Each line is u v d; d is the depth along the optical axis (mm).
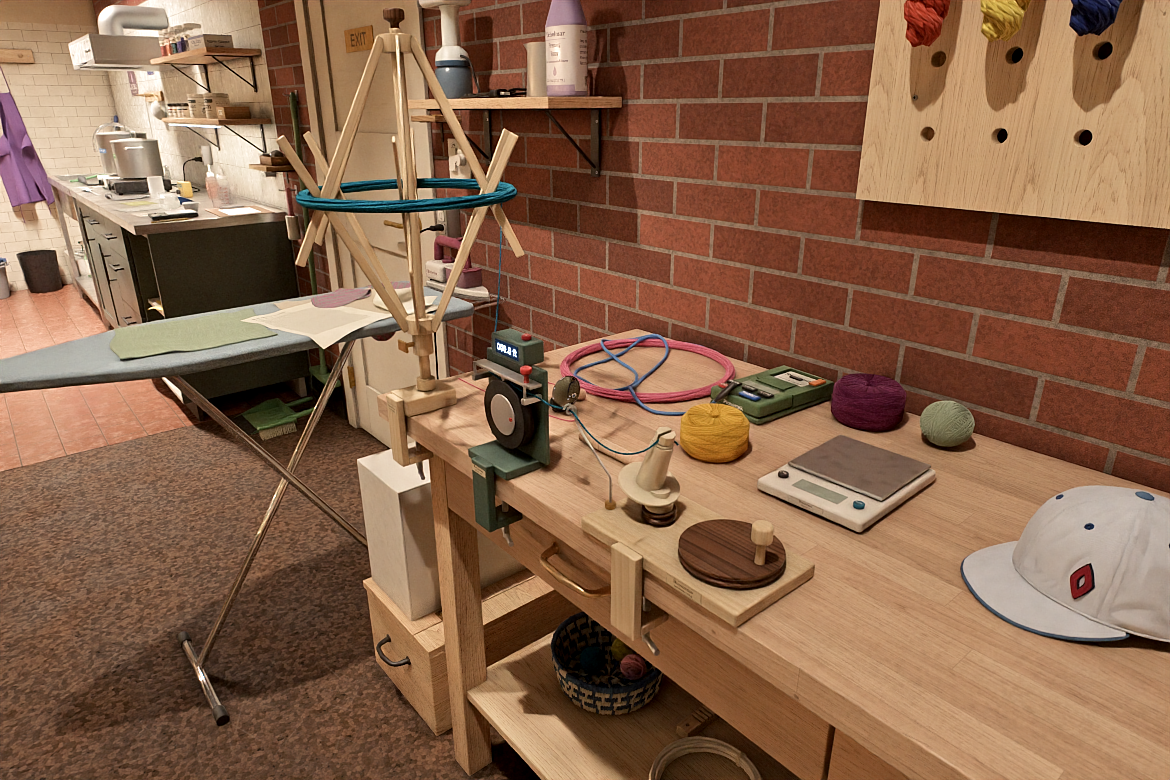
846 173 1219
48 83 5638
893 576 804
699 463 1061
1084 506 729
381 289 1165
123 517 2593
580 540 911
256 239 3317
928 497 964
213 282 3252
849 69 1174
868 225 1210
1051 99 941
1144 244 931
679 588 777
